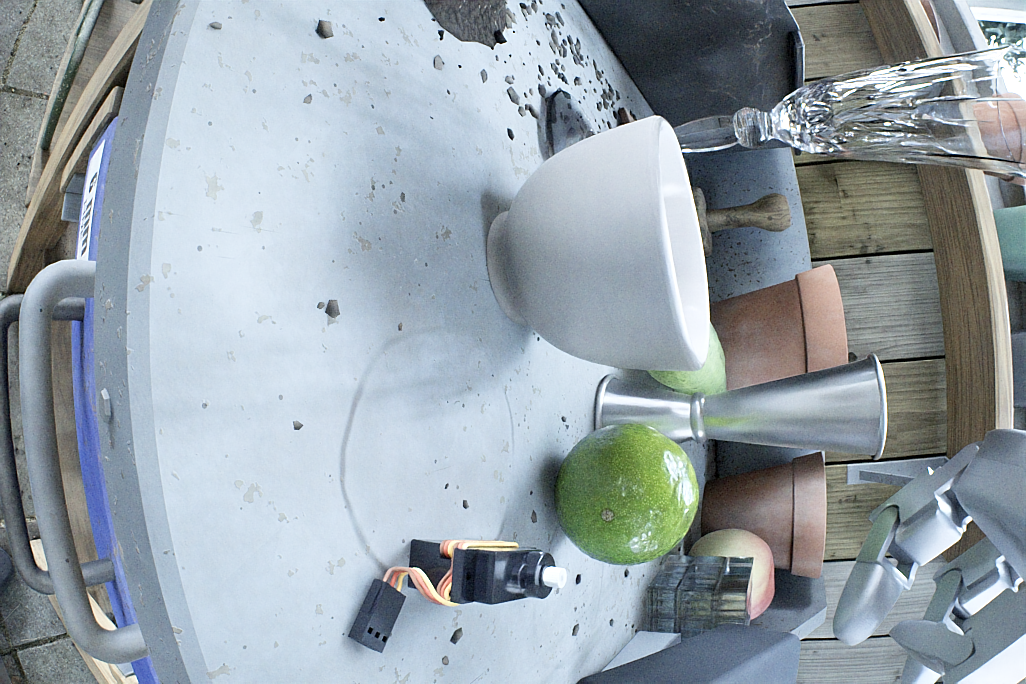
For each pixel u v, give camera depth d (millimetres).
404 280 116
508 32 172
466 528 130
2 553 406
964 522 149
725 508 450
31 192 442
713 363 270
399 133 115
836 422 176
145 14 157
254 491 76
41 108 481
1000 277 315
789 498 416
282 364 84
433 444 121
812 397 183
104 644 90
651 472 151
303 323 89
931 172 417
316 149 92
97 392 69
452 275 133
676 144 146
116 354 62
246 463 75
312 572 84
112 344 63
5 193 449
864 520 522
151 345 61
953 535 146
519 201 134
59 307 159
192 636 59
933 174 412
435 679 110
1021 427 424
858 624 154
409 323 117
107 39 506
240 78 73
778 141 459
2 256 458
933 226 448
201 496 66
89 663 272
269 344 81
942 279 446
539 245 126
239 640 67
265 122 80
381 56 109
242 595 69
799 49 271
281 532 79
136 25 163
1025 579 125
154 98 60
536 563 108
